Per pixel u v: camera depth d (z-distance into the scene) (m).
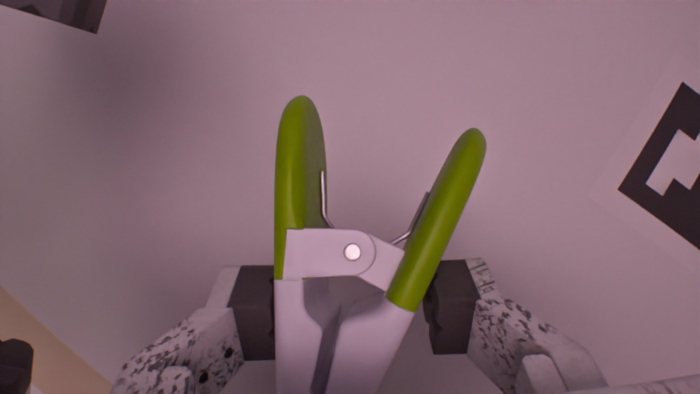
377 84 0.206
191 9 0.214
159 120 0.216
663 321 0.195
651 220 0.195
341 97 0.208
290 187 0.091
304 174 0.095
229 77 0.213
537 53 0.199
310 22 0.209
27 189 0.225
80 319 0.222
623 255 0.196
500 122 0.201
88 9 0.071
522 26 0.199
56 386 0.225
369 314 0.090
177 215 0.216
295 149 0.094
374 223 0.207
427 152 0.204
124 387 0.070
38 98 0.223
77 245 0.222
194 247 0.216
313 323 0.089
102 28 0.219
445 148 0.203
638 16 0.194
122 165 0.219
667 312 0.194
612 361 0.197
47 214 0.224
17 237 0.226
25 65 0.224
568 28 0.197
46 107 0.223
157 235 0.217
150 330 0.219
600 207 0.197
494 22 0.201
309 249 0.091
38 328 0.225
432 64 0.204
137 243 0.218
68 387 0.224
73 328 0.223
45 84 0.223
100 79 0.219
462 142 0.096
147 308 0.218
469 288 0.094
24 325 0.226
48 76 0.223
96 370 0.222
